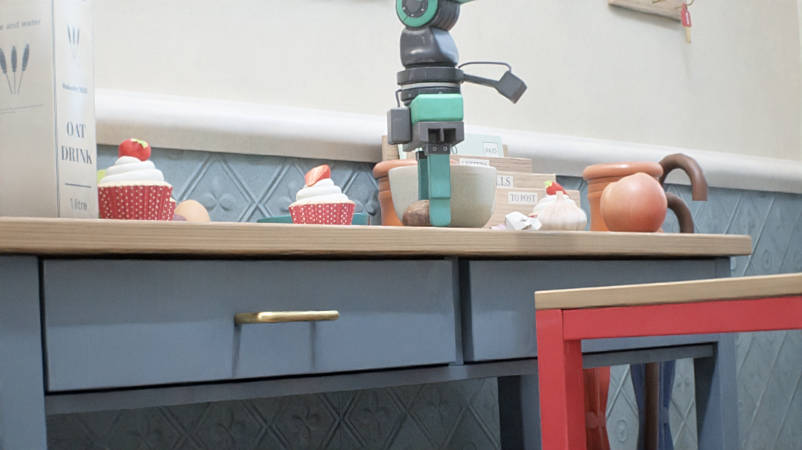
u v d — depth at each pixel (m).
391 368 1.726
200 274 1.431
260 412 2.028
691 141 2.889
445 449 2.300
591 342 1.888
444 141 1.762
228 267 1.457
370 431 2.182
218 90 2.013
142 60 1.921
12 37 1.356
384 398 2.208
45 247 1.280
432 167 1.732
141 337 1.373
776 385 3.074
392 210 1.996
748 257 3.021
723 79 2.999
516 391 2.315
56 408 1.314
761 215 3.073
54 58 1.346
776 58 3.174
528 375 2.327
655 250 1.976
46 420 1.775
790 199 3.173
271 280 1.497
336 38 2.187
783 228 3.140
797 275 1.300
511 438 2.320
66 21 1.367
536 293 1.479
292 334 1.513
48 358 1.298
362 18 2.231
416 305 1.652
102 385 1.337
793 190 3.165
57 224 1.291
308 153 2.115
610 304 1.425
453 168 1.844
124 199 1.457
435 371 1.687
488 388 2.385
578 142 2.586
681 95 2.875
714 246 2.088
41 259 1.305
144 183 1.458
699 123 2.916
